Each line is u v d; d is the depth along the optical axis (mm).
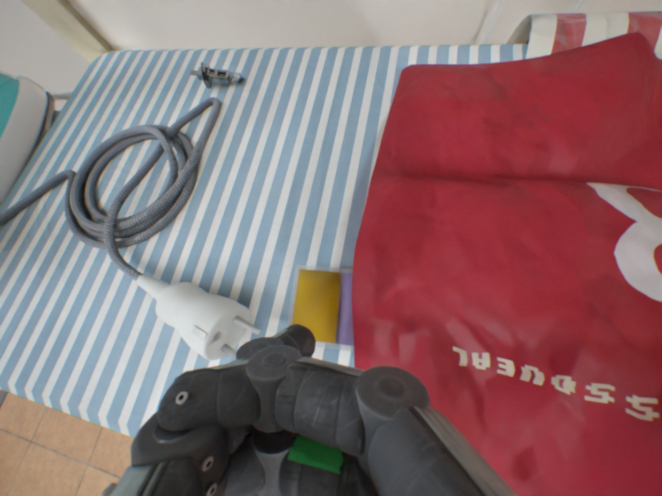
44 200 229
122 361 170
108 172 229
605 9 258
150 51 278
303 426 56
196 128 230
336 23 319
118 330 178
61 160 243
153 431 56
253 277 176
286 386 60
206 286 179
